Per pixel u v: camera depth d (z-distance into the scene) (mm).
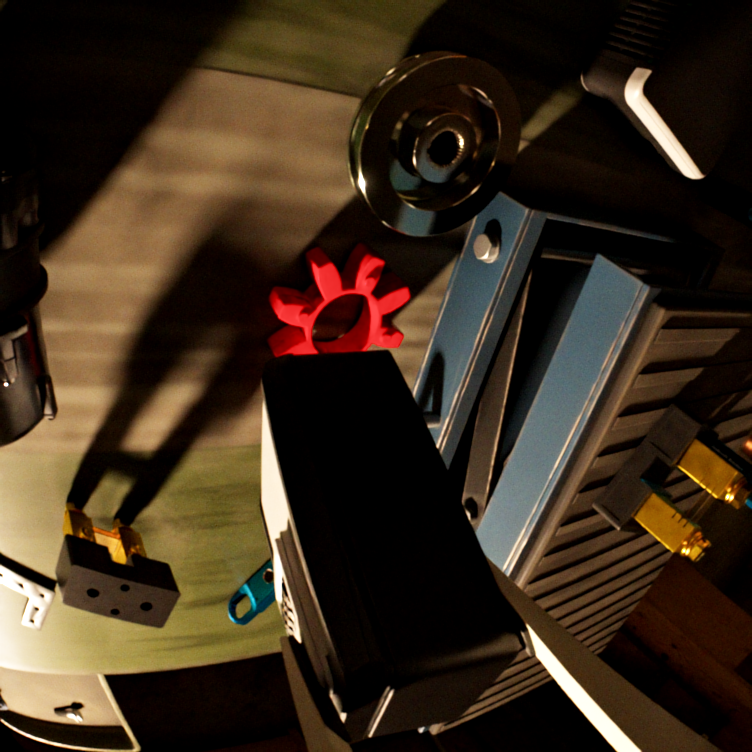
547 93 344
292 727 1586
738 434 447
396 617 132
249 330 289
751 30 359
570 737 1823
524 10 303
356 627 127
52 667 254
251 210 260
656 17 328
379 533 148
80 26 157
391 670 123
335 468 158
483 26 293
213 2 197
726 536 3893
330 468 157
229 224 256
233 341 286
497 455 375
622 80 329
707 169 403
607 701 115
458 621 138
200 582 340
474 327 350
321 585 134
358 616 129
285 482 154
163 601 246
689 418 318
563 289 437
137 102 195
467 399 369
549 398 311
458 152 291
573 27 329
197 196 237
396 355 368
